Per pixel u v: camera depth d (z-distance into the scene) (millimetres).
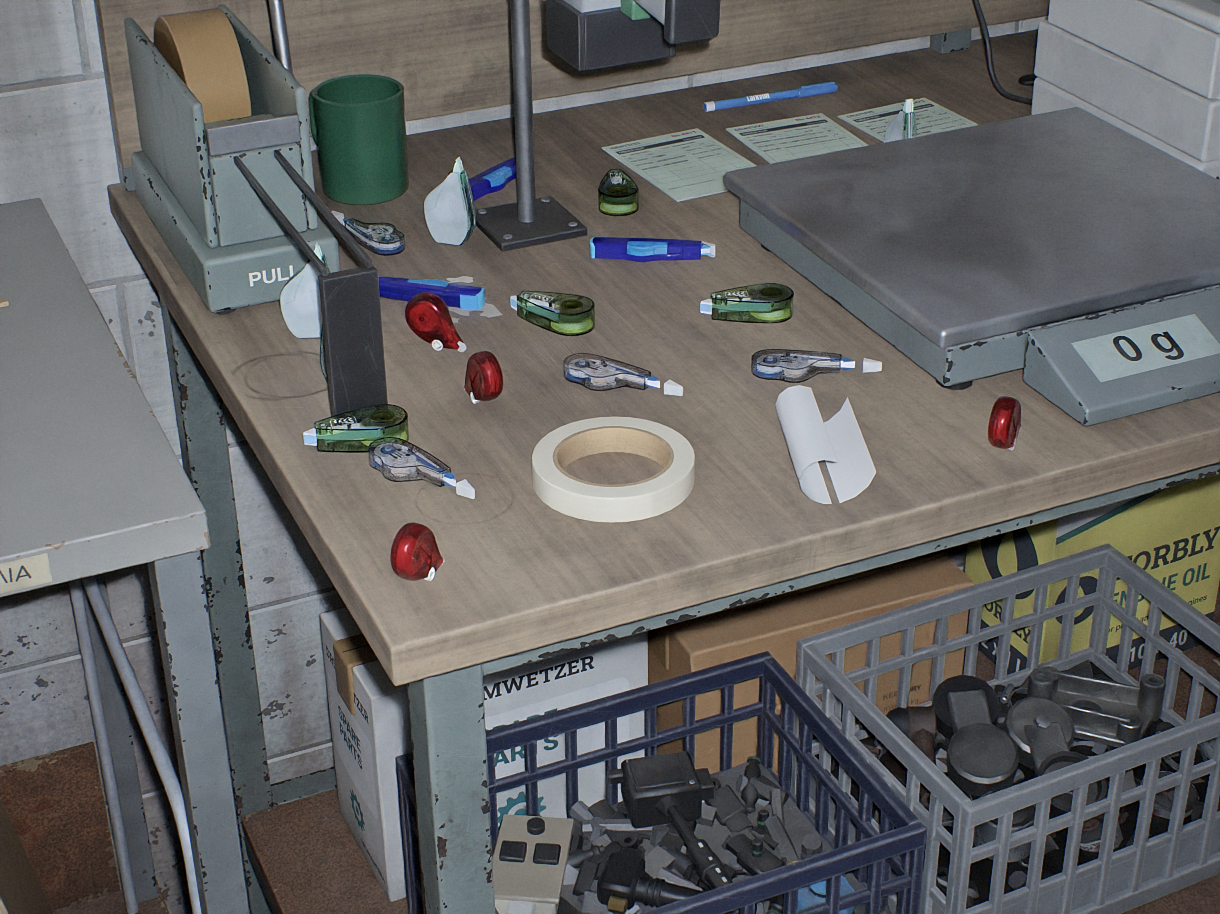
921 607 2055
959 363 1404
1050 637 2232
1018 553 2233
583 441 1349
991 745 1991
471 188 1741
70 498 1314
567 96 1955
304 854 2059
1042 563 2196
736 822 1943
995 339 1409
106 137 1777
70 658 2013
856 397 1425
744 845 1883
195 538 1305
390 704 1878
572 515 1286
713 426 1390
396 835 1956
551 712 1907
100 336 1524
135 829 2078
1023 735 2013
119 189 1782
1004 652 2147
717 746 2099
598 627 1223
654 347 1498
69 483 1331
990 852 1823
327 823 2101
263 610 2085
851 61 2066
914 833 1752
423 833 1323
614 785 1974
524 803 2012
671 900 1813
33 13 1699
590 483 1287
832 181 1619
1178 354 1409
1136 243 1504
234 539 1954
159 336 1888
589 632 1222
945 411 1405
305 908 1989
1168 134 1720
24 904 1703
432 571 1224
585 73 1896
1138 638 2304
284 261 1550
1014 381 1444
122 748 2023
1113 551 2144
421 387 1445
